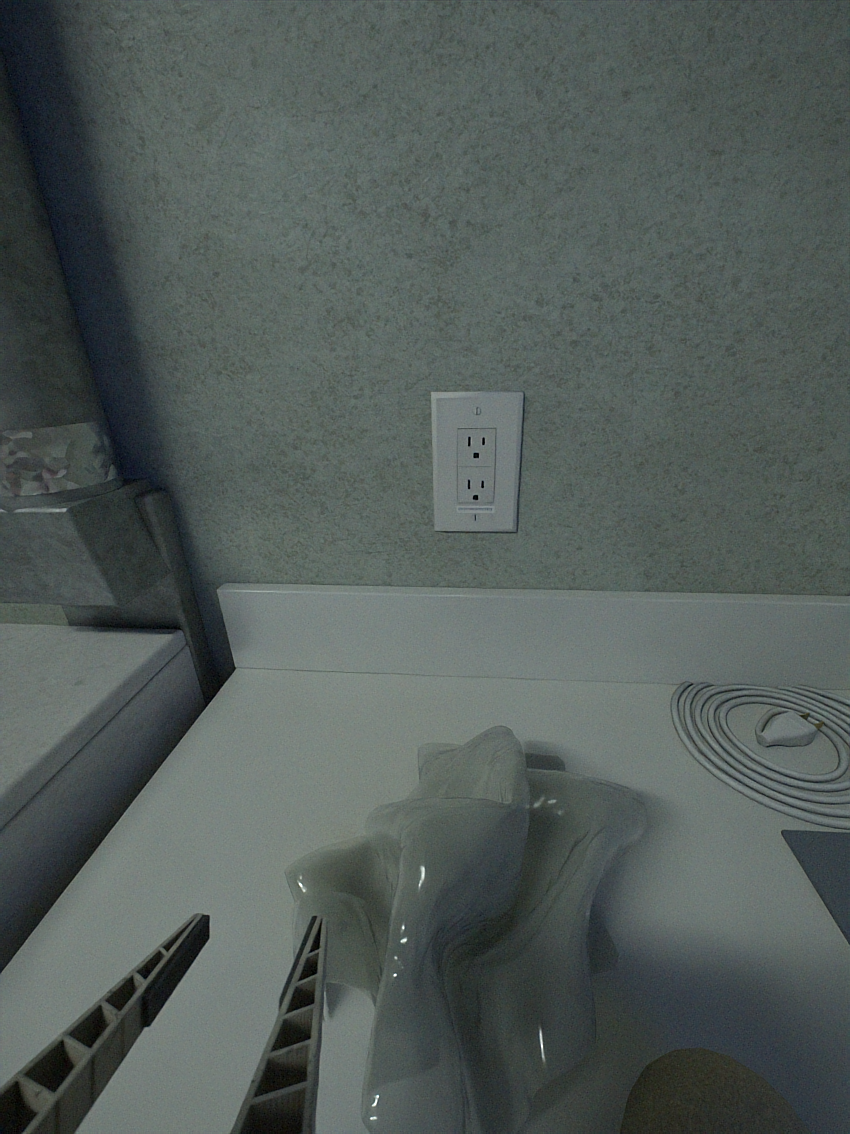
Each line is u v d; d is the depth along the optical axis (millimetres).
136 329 410
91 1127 210
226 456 452
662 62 309
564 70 316
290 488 460
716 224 344
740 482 420
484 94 325
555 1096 218
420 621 486
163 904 301
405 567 485
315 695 488
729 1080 172
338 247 371
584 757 405
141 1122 212
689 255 353
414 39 316
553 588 480
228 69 331
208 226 373
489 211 353
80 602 407
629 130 326
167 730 466
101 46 331
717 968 263
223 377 421
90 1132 209
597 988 256
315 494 460
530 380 400
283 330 401
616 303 371
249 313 397
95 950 277
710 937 277
